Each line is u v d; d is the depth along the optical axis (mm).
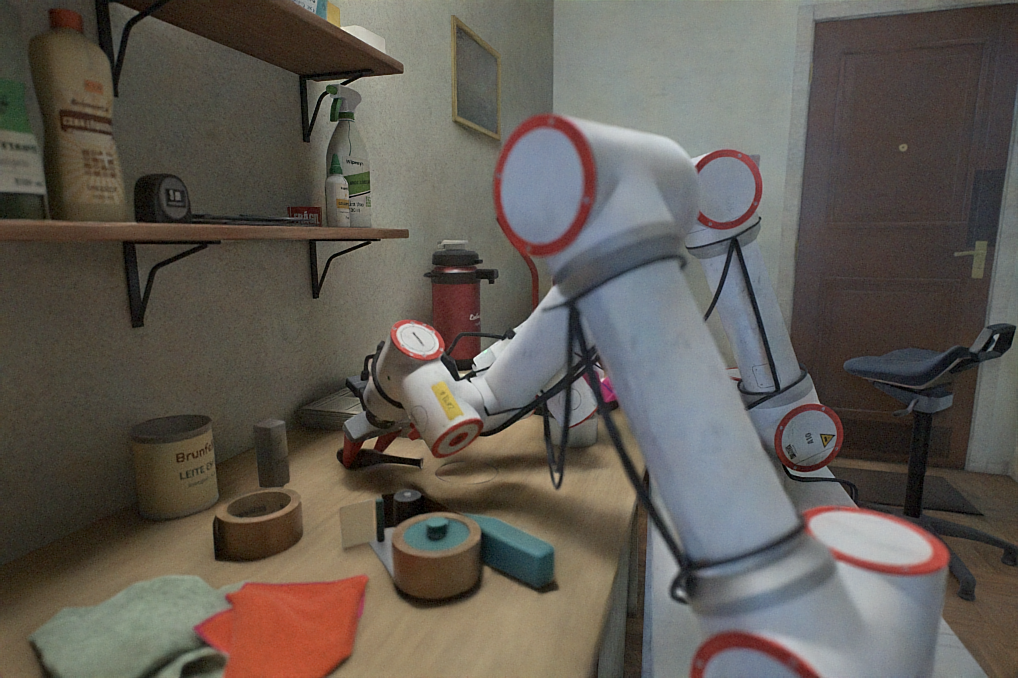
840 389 2935
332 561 702
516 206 513
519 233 514
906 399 2030
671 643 693
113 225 622
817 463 956
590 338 1050
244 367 1103
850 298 2855
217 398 1044
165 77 912
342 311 1395
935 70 2603
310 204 1262
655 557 878
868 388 2895
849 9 2661
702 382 445
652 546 910
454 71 1900
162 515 804
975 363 1917
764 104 2839
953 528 2053
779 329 930
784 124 2827
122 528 783
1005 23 2507
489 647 555
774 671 389
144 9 781
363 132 1441
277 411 1196
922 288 2761
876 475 2761
